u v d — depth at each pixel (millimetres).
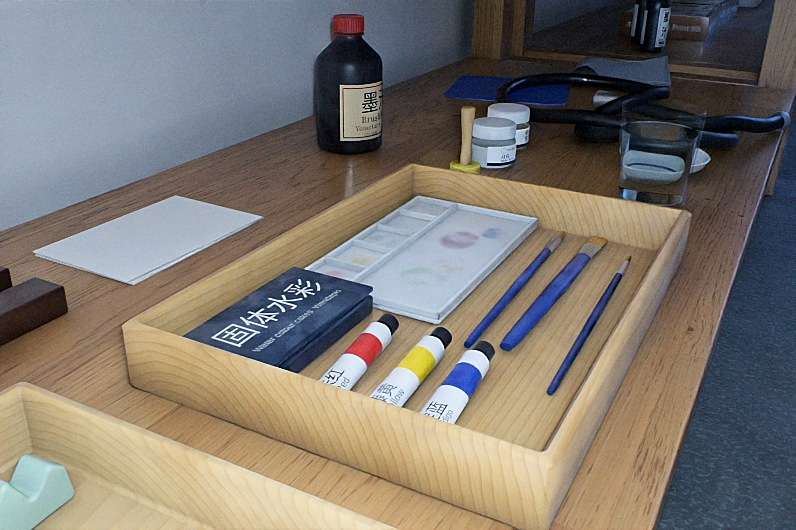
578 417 351
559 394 426
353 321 484
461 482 346
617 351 406
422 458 351
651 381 450
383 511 350
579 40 1609
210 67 853
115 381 441
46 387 434
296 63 991
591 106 1074
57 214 672
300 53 995
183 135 838
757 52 1510
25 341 479
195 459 320
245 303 475
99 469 354
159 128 804
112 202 701
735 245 636
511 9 1394
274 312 465
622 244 618
